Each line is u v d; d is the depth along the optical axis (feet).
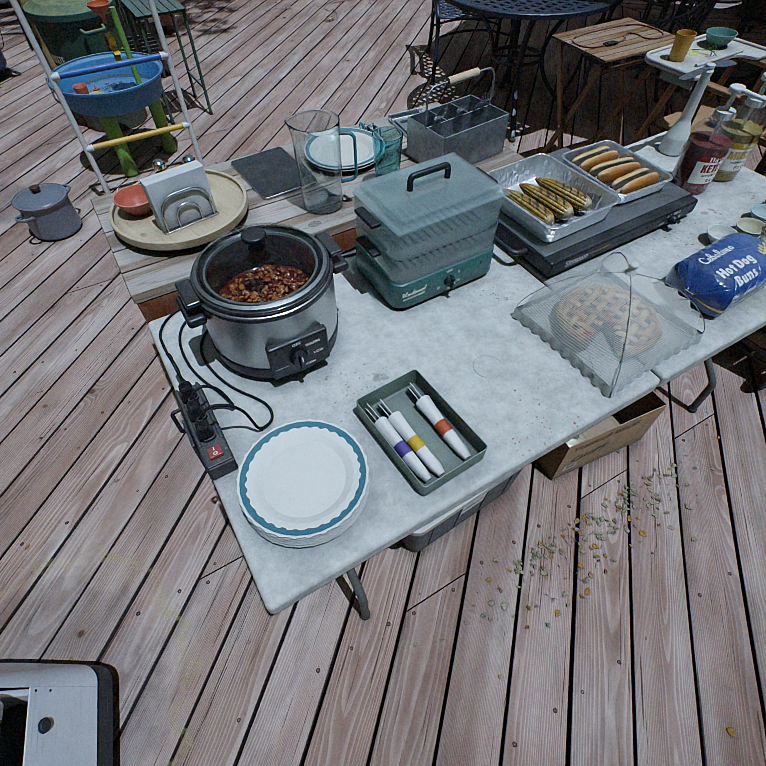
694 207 4.553
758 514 5.373
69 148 10.677
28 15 9.460
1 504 5.581
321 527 2.642
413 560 5.114
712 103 7.410
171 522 5.410
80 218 8.887
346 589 4.946
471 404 3.346
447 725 4.247
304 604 4.864
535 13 8.574
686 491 5.549
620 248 4.371
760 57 6.700
